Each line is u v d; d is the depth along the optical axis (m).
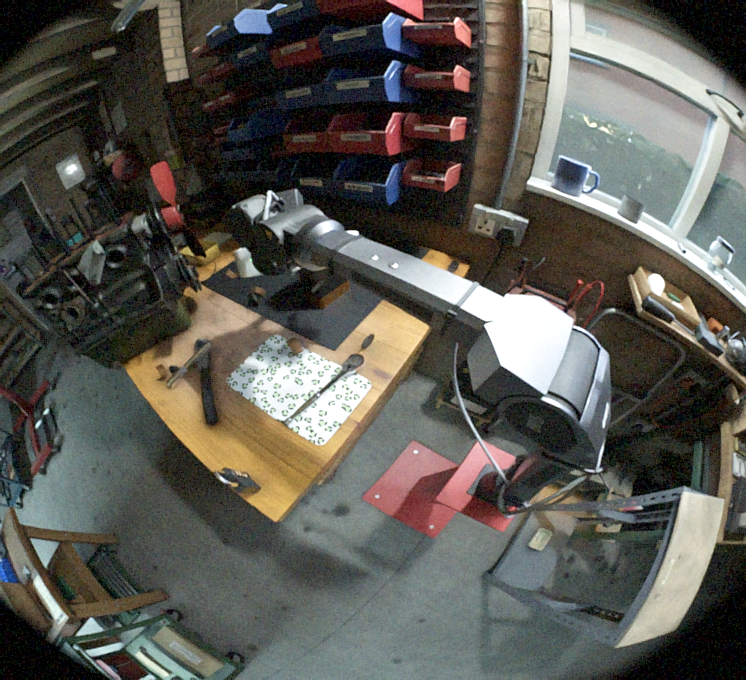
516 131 0.385
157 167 0.339
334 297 0.648
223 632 0.428
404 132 0.443
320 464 0.403
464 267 0.745
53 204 1.351
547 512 0.814
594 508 0.496
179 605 0.499
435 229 0.753
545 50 0.178
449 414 1.309
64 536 0.377
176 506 0.942
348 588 0.717
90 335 0.425
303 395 0.491
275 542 0.875
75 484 0.866
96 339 0.432
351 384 0.505
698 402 0.435
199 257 0.774
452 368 0.288
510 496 0.272
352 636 0.503
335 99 0.381
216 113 0.693
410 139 0.484
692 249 0.333
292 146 0.530
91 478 0.935
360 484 1.088
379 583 0.734
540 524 0.780
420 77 0.310
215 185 0.934
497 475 0.356
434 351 1.255
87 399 1.335
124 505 0.875
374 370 0.526
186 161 0.880
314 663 0.342
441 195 0.641
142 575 0.578
